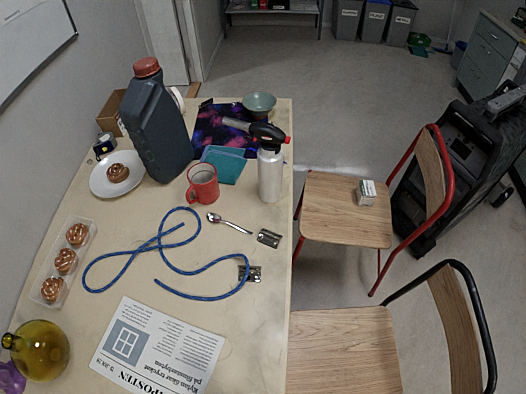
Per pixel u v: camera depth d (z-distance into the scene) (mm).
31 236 728
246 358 570
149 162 773
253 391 528
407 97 2308
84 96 933
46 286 645
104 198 850
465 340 525
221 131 990
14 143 641
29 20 589
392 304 1300
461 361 521
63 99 822
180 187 856
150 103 666
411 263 1418
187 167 902
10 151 630
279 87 2427
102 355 572
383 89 2382
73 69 845
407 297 1312
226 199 820
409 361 1127
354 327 847
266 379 541
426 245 1299
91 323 622
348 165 1849
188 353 576
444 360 1100
